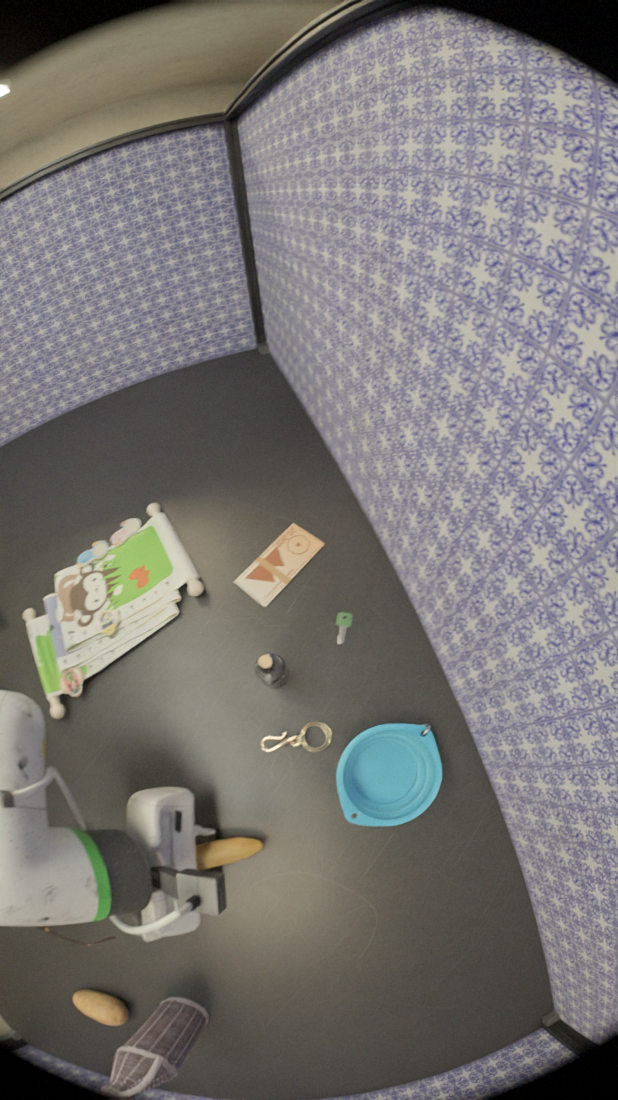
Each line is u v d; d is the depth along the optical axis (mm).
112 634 509
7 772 179
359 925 290
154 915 221
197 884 219
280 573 567
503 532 269
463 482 305
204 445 747
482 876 306
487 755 381
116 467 739
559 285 121
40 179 302
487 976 195
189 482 691
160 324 813
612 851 144
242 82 655
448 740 420
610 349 113
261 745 433
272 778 413
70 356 774
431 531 401
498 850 324
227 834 372
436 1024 145
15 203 321
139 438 787
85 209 442
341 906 309
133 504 673
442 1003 177
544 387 173
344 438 597
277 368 902
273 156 329
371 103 116
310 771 415
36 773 208
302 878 336
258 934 287
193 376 920
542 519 218
